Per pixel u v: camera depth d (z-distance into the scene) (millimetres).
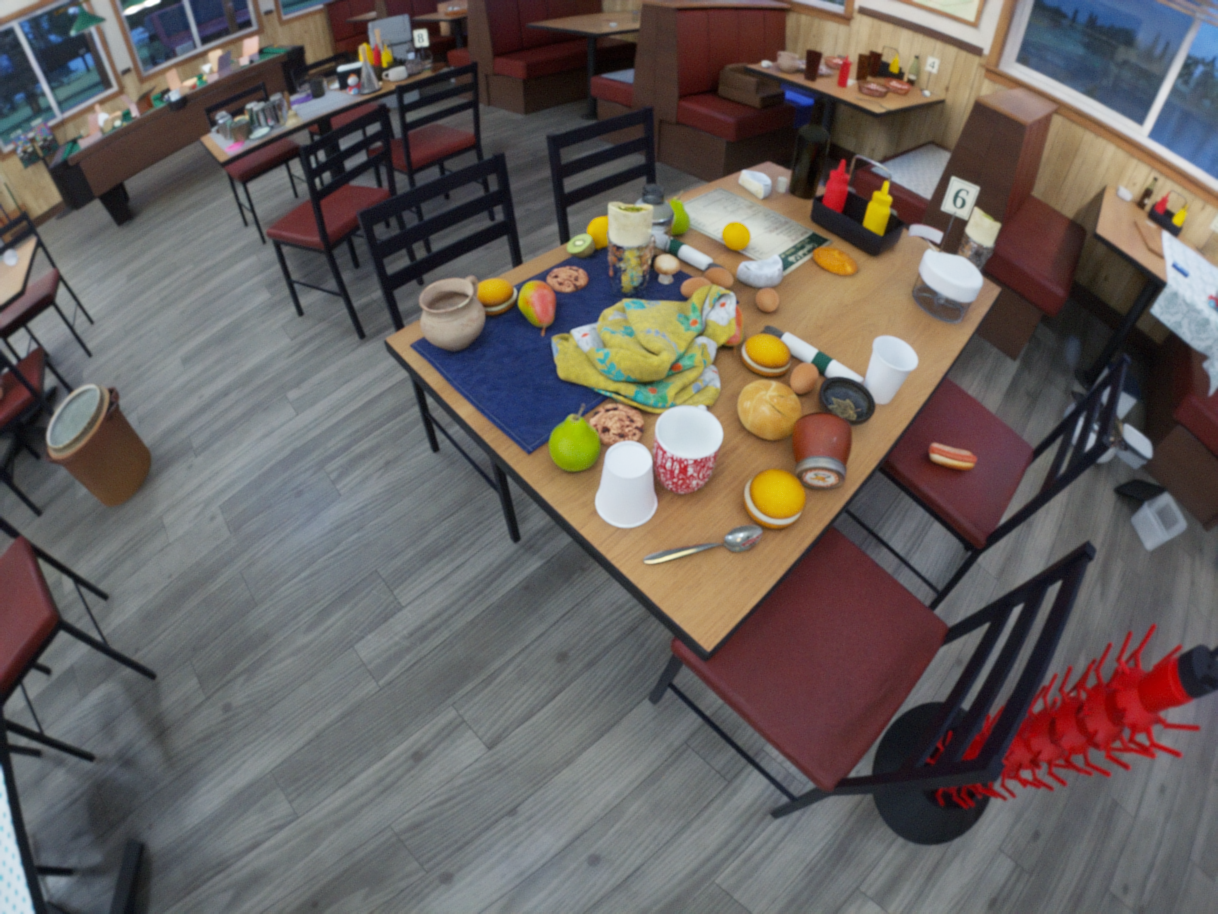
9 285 1348
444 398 865
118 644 1288
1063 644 1300
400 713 1264
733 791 1156
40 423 1879
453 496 1652
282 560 1508
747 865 1041
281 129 1862
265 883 948
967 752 959
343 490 1661
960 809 990
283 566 1496
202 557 1499
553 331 950
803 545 712
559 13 3472
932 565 1497
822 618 936
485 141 3310
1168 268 1386
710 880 1024
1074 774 1053
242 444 1775
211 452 1754
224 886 921
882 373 811
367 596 1453
